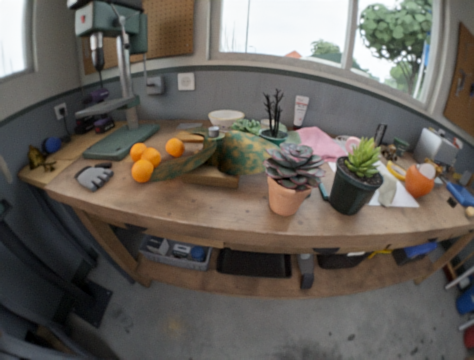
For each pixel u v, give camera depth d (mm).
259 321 797
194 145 579
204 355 605
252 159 393
